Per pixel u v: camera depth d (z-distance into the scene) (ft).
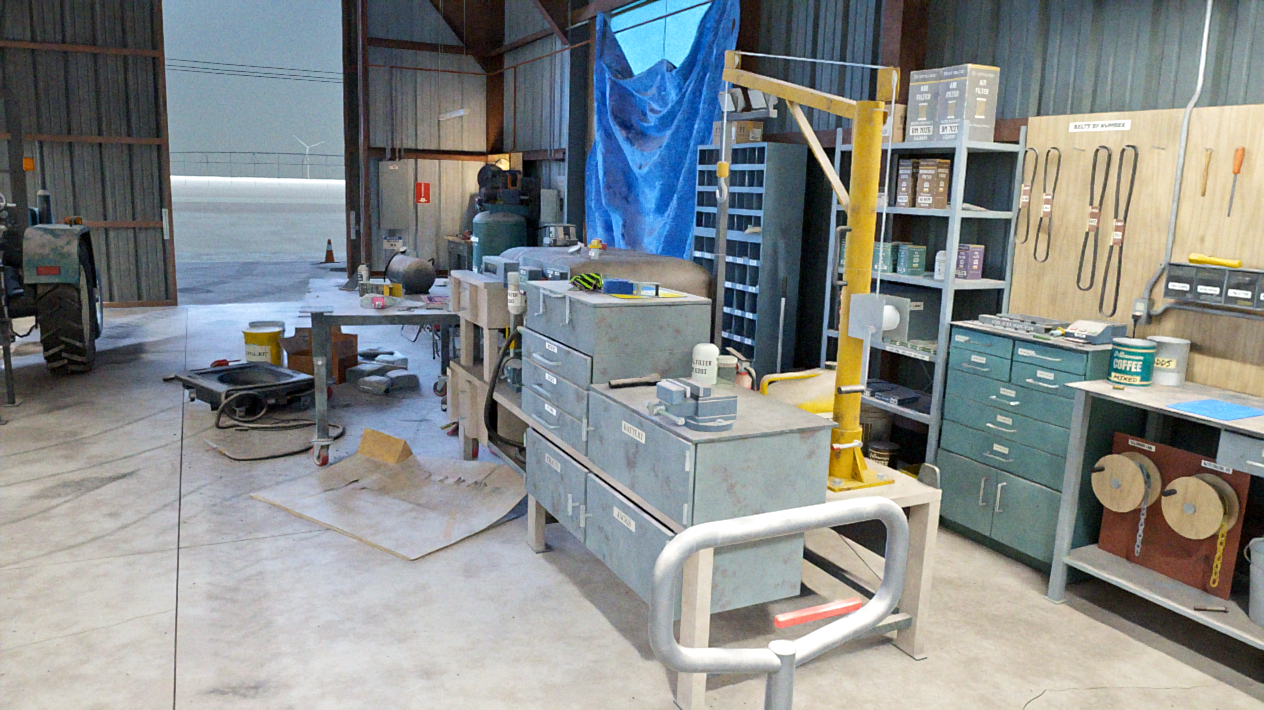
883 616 3.622
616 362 10.362
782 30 20.230
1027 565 12.723
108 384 21.802
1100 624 10.969
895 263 15.039
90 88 32.258
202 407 19.949
